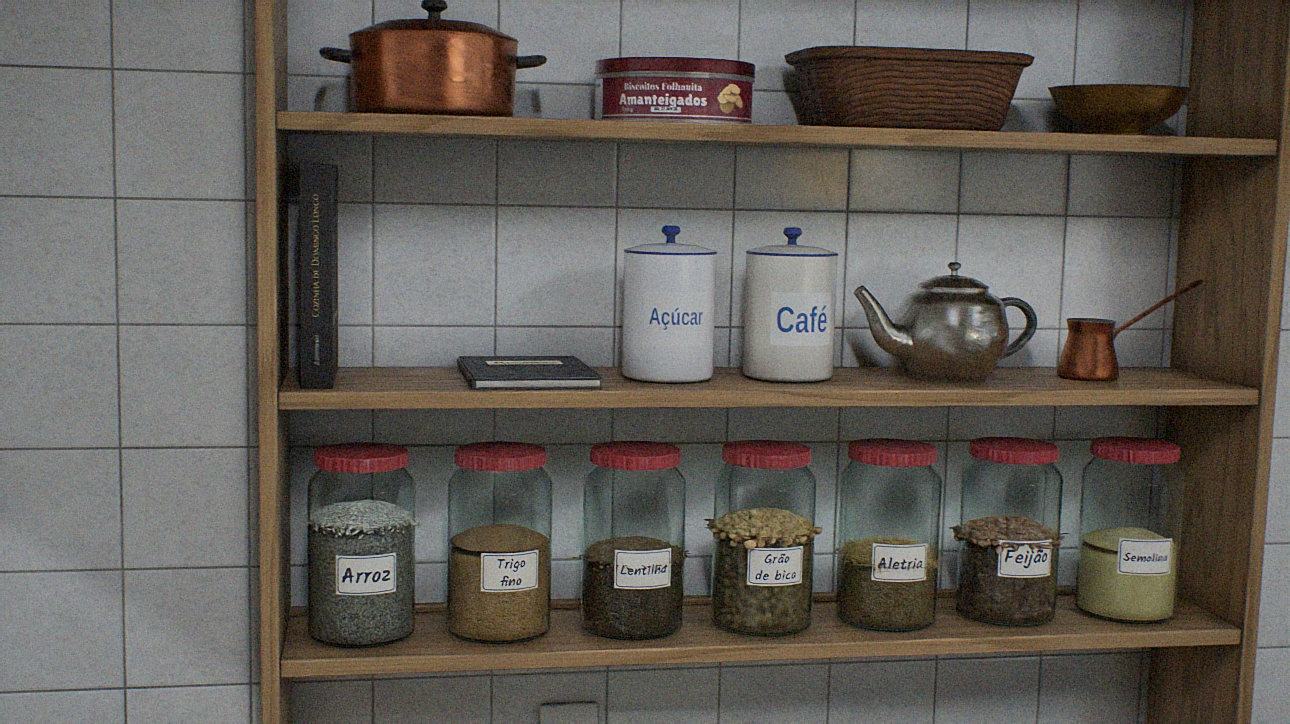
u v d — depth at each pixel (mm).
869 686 1987
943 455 1964
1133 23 1934
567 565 1895
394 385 1662
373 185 1795
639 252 1713
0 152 1718
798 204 1888
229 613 1830
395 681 1876
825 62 1702
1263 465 1801
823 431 1931
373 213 1799
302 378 1621
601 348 1868
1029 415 1978
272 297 1576
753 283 1761
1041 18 1912
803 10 1858
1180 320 1972
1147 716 2055
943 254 1929
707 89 1652
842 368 1899
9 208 1728
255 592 1832
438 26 1603
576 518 1890
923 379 1806
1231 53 1854
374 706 1875
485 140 1811
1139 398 1767
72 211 1740
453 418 1847
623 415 1883
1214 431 1891
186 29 1736
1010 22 1905
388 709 1879
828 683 1976
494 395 1635
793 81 1867
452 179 1810
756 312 1759
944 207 1921
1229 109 1858
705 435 1905
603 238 1851
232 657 1837
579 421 1875
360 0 1766
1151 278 1983
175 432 1792
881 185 1903
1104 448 1844
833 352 1784
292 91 1765
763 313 1751
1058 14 1915
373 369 1790
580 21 1813
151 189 1752
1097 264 1967
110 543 1795
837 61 1690
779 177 1879
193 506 1806
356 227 1798
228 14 1742
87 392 1768
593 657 1692
